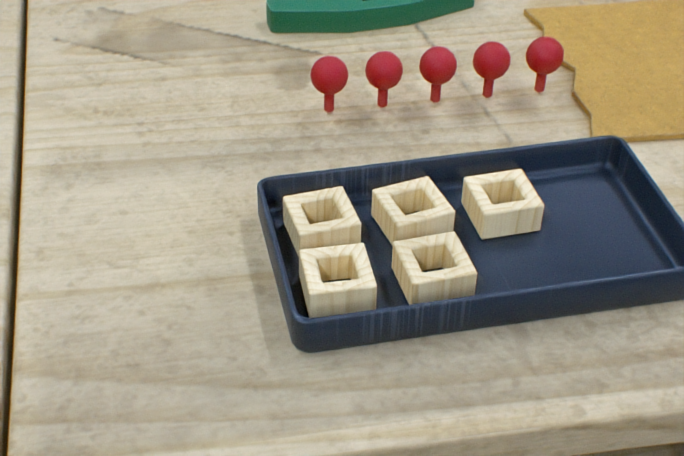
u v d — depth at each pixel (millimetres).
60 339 525
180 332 529
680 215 600
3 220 589
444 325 524
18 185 637
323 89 647
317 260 540
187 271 561
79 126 655
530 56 665
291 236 571
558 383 508
